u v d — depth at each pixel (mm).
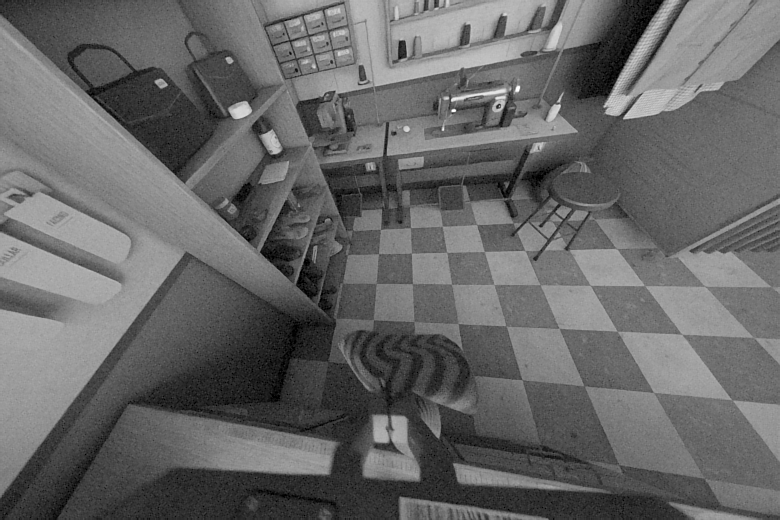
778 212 960
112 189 538
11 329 415
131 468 515
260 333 1183
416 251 1805
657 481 879
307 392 1320
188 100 631
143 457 524
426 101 1601
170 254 747
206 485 75
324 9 1173
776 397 954
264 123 1045
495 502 67
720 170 1059
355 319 1545
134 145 426
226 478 77
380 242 1941
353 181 1990
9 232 446
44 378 484
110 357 589
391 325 1470
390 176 2193
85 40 552
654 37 890
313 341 1506
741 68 893
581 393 1082
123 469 517
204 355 860
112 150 436
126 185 520
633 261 1422
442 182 2189
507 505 66
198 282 843
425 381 121
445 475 80
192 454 508
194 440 525
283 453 477
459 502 67
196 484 75
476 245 1729
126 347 623
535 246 1624
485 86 1215
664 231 1297
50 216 480
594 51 1293
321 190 1423
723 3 770
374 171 2162
